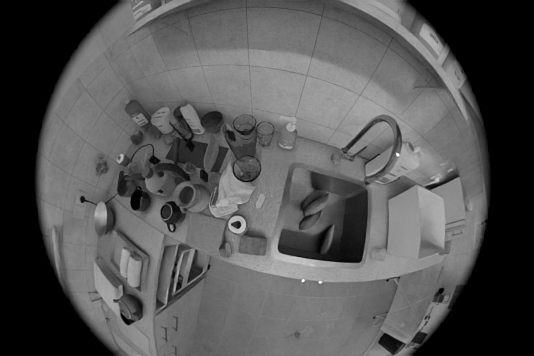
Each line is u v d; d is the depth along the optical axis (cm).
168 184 44.3
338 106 39.9
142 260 37.4
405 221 35.5
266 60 31.7
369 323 77.5
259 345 78.1
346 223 62.8
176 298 54.1
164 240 43.2
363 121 41.0
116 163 51.5
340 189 64.1
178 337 43.4
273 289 107.5
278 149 57.8
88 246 26.5
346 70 26.8
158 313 33.4
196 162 54.2
